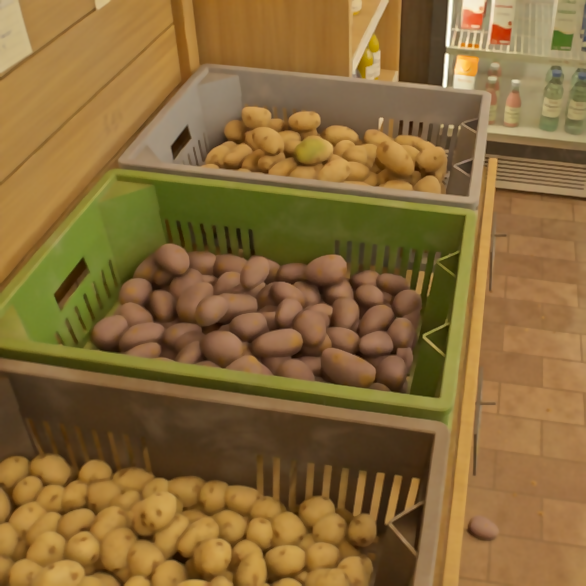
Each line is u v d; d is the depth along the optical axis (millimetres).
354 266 1242
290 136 1517
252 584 771
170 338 1078
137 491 874
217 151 1452
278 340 1049
